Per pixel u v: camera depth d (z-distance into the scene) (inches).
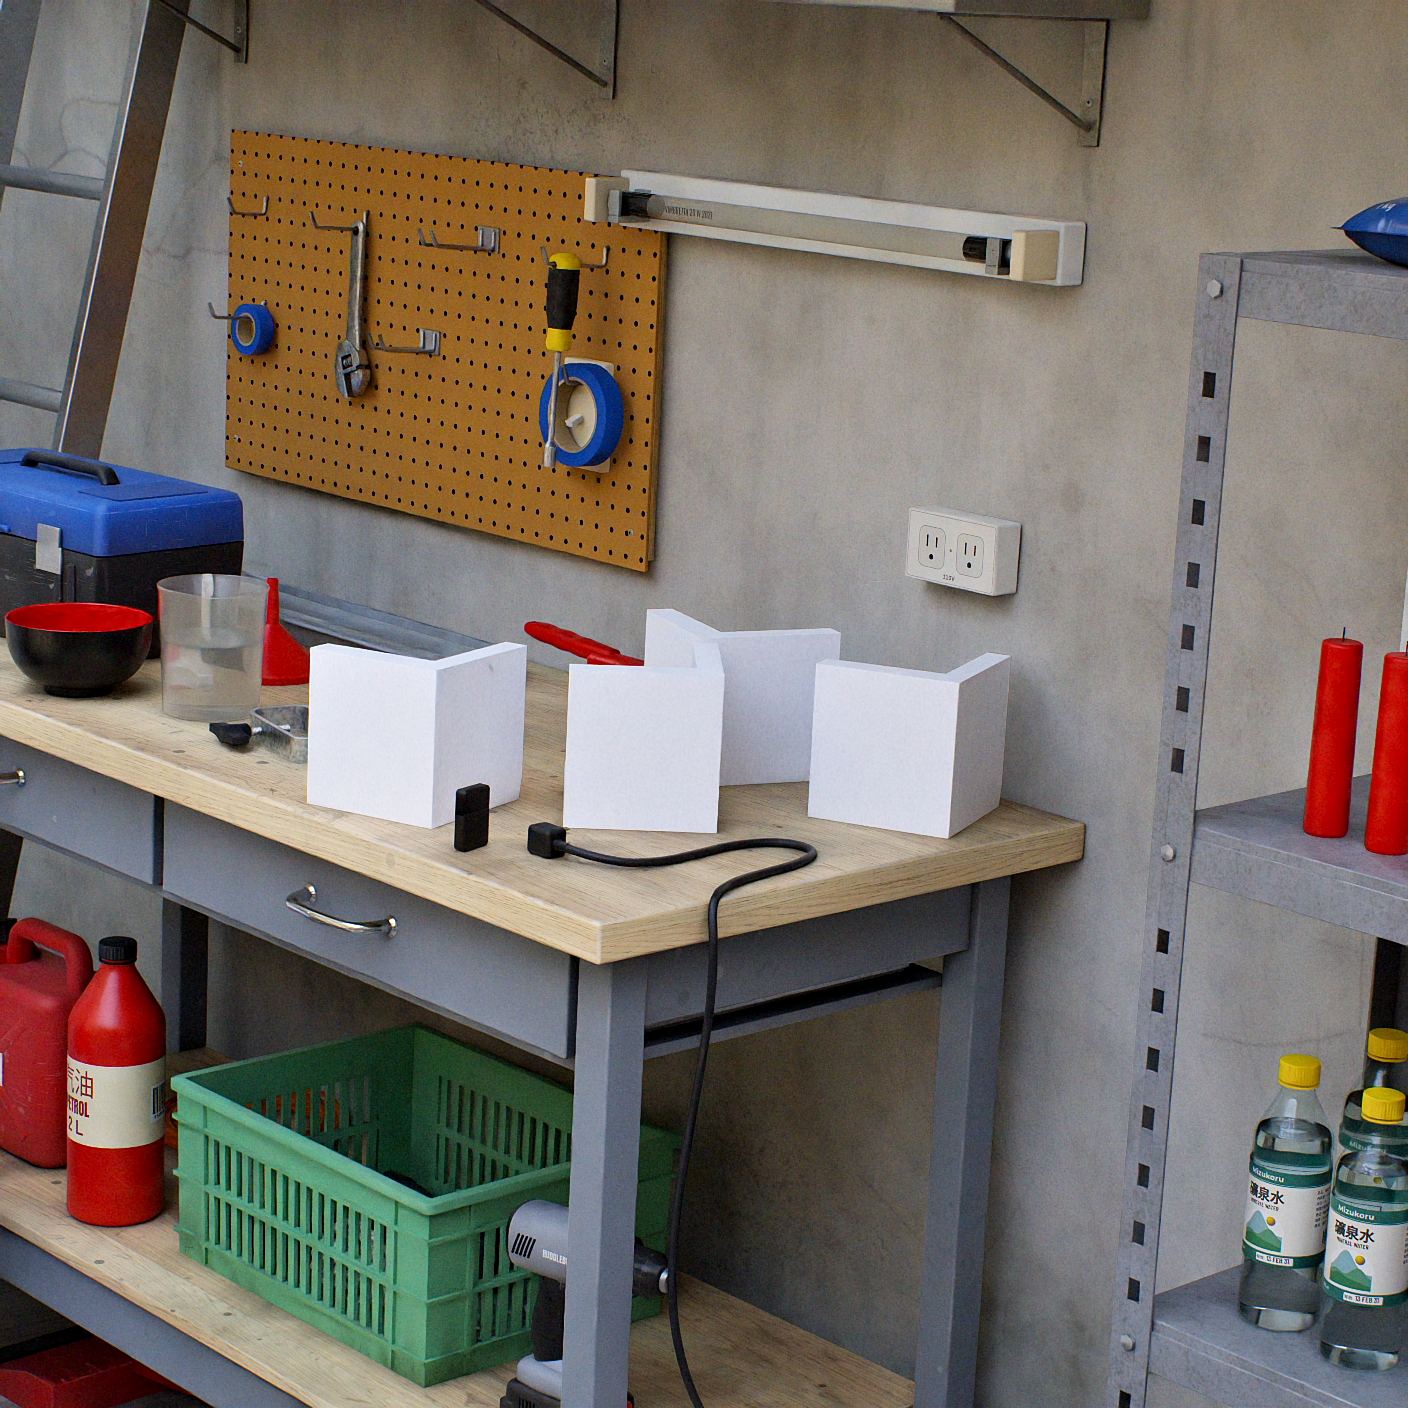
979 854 121.45
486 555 150.61
